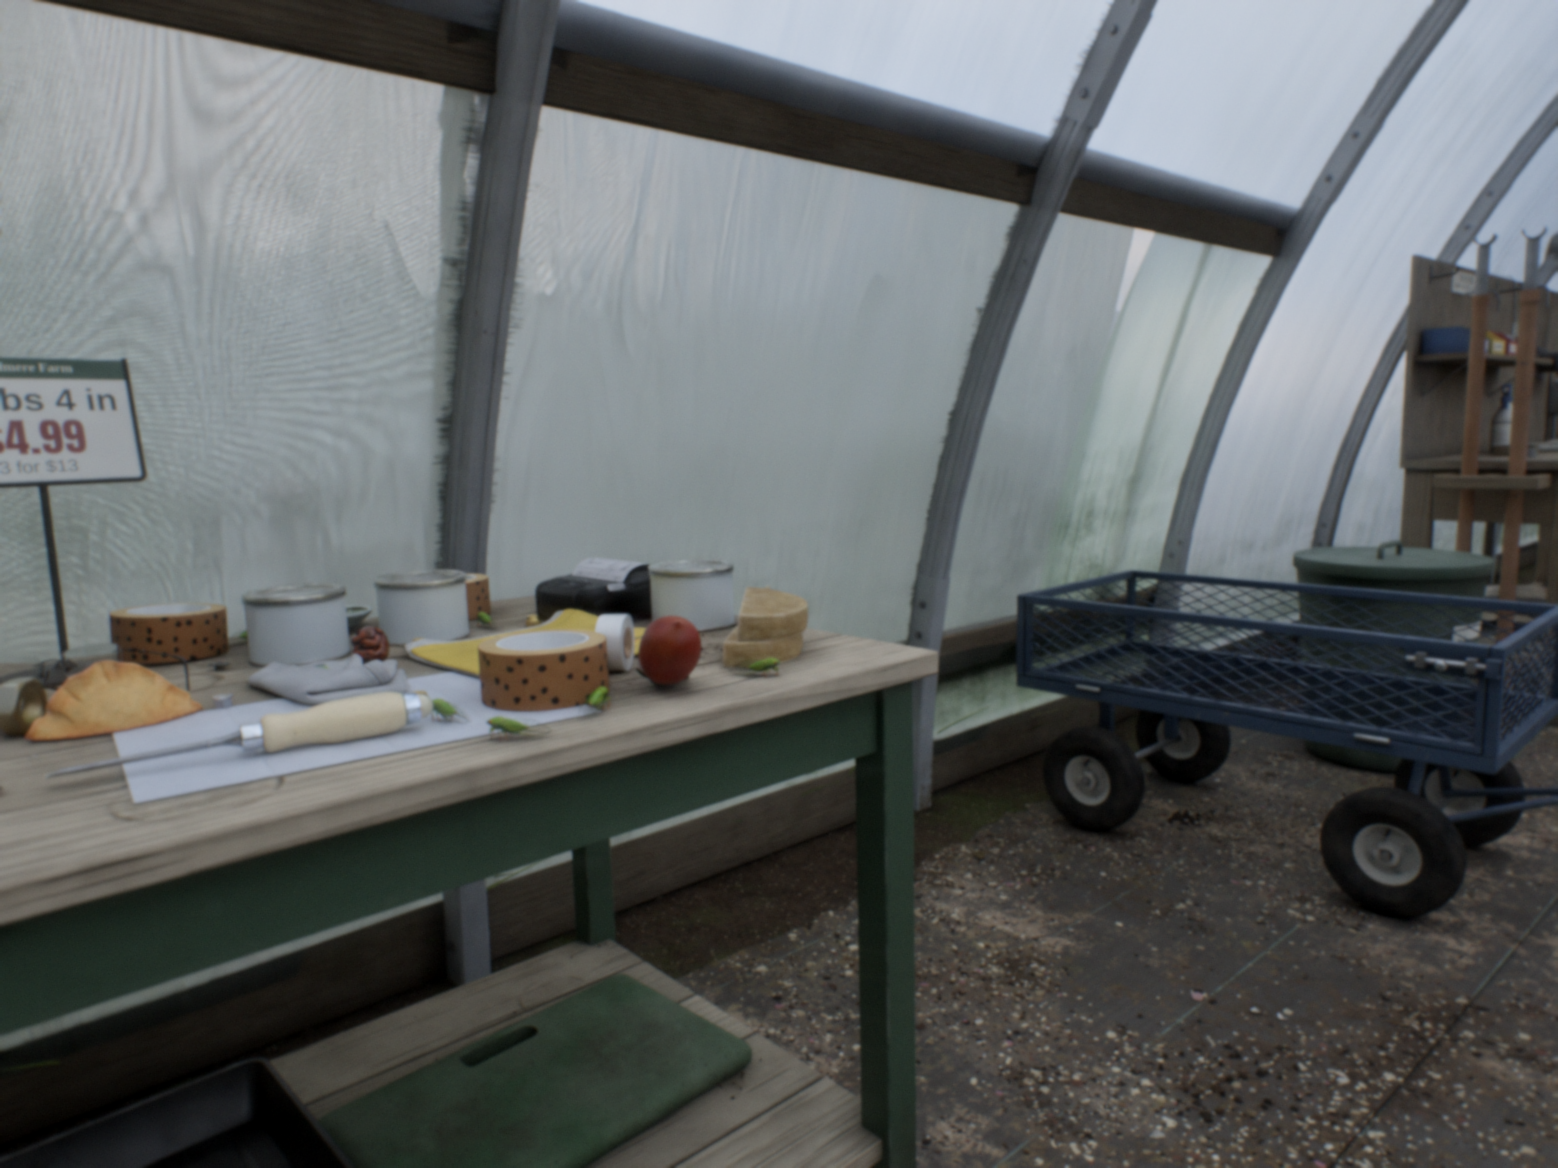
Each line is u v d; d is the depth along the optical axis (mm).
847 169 1855
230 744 763
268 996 1670
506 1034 1302
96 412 1086
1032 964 1884
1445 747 1896
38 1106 1476
